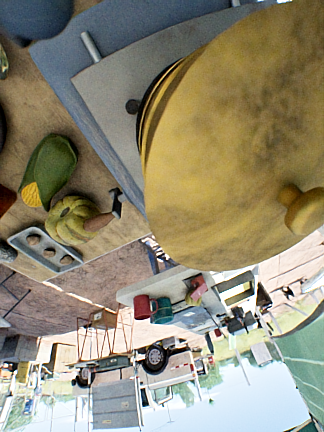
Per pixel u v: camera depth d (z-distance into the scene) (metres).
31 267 0.380
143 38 0.111
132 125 0.154
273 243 0.115
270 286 3.782
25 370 2.315
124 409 1.739
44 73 0.116
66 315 2.297
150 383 4.266
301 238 0.124
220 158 0.059
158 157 0.055
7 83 0.158
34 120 0.197
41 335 2.713
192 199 0.069
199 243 0.091
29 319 2.171
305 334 0.723
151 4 0.102
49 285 1.699
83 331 2.924
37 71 0.162
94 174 0.272
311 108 0.053
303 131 0.059
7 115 0.181
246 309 1.534
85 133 0.158
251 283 0.970
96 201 0.307
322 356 0.589
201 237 0.088
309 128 0.059
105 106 0.137
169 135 0.051
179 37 0.115
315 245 2.837
